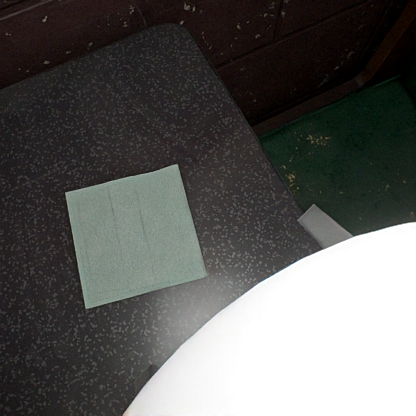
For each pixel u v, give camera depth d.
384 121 0.738
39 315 0.343
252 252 0.360
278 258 0.359
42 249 0.360
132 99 0.404
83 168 0.382
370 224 0.681
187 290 0.350
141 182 0.372
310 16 0.582
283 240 0.363
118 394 0.326
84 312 0.344
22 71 0.422
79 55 0.440
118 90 0.407
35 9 0.369
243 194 0.376
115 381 0.329
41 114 0.399
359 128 0.733
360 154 0.718
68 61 0.419
